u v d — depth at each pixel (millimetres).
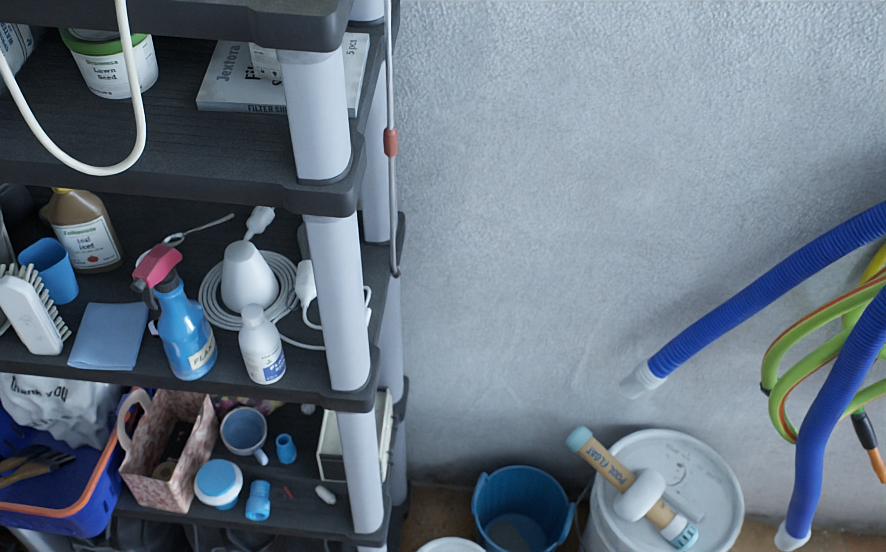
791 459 2118
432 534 2346
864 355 1319
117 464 1688
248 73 1026
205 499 1651
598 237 1560
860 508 2281
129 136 974
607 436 2132
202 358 1260
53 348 1288
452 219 1565
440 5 1221
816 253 1430
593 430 2121
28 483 1757
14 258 1352
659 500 1864
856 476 2149
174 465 1732
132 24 785
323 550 1956
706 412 1994
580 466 2275
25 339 1272
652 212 1494
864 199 1420
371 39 1102
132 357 1301
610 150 1397
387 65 1111
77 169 903
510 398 2045
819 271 1574
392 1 1158
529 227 1560
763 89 1267
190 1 760
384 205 1392
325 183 926
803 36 1192
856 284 1589
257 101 993
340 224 988
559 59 1270
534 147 1409
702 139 1353
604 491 1956
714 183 1426
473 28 1244
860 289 1369
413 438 2256
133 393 1643
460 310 1780
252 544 1912
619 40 1231
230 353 1316
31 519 1600
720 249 1553
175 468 1629
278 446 1751
